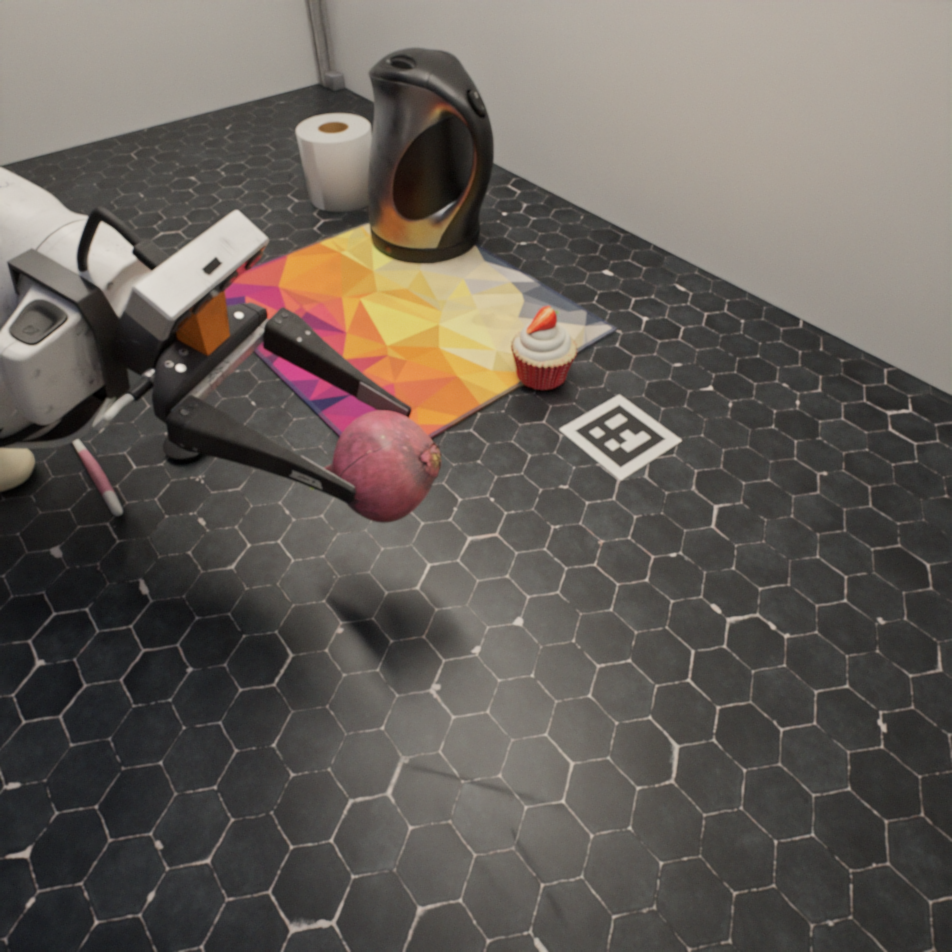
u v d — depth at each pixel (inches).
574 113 35.10
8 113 40.79
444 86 27.91
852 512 22.96
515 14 34.98
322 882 15.58
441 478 24.10
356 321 30.40
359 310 30.99
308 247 34.86
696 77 28.93
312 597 20.77
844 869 15.72
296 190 39.59
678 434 25.57
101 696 18.64
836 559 21.65
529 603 20.59
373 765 17.36
